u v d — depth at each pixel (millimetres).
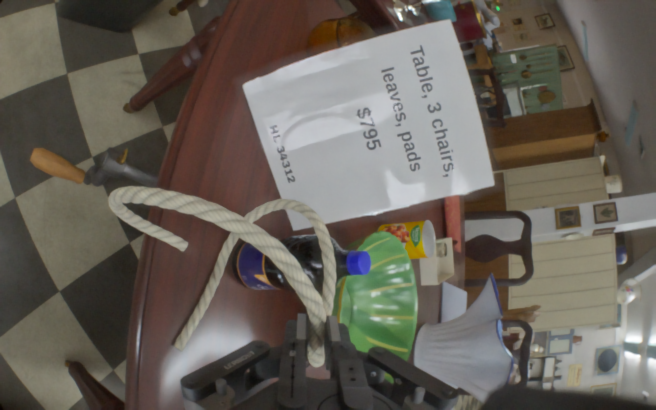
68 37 776
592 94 6372
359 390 129
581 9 5070
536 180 2747
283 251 201
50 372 639
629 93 3905
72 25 782
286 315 463
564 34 7190
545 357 5221
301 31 571
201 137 381
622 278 4429
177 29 1174
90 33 849
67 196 801
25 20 616
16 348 564
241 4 449
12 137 637
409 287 597
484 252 1683
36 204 707
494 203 2931
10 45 587
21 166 667
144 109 1055
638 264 3484
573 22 6268
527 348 1487
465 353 713
